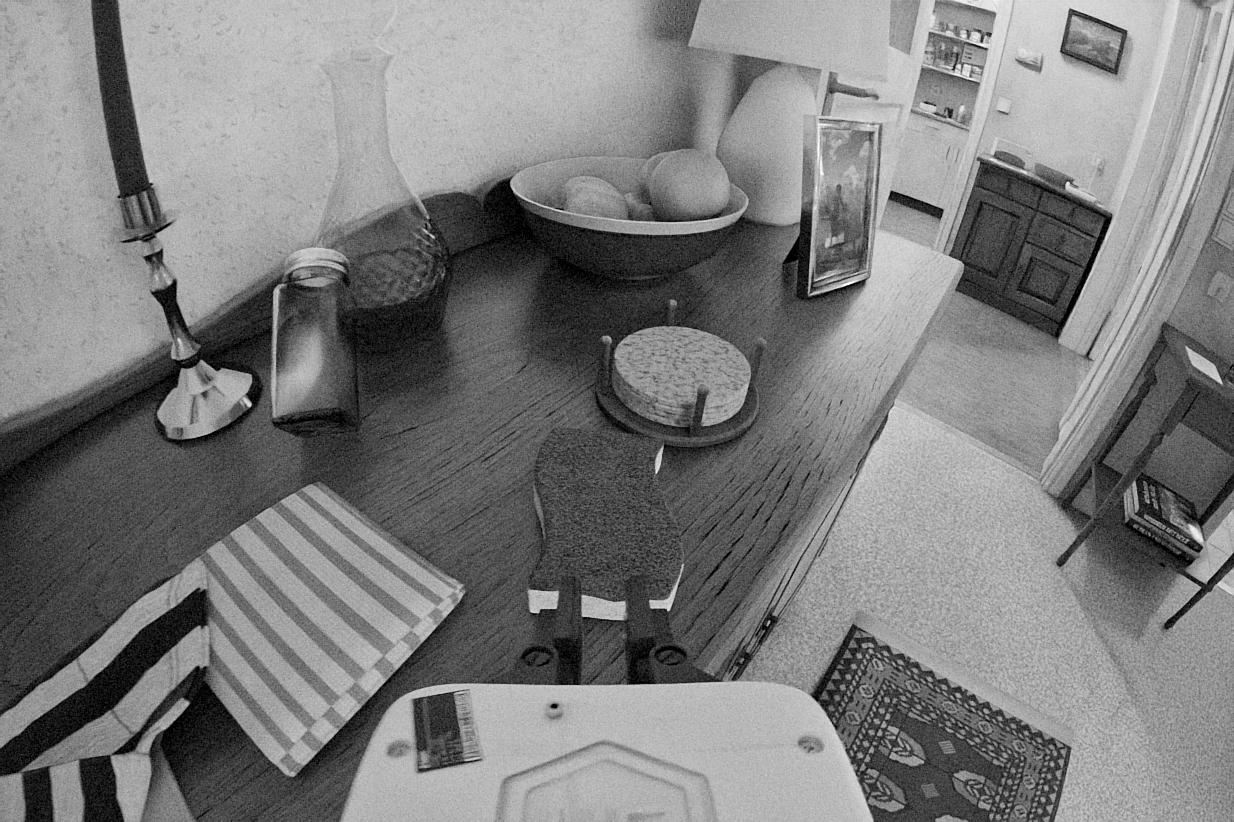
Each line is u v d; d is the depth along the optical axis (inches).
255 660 7.54
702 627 9.73
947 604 48.48
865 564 52.27
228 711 7.20
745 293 20.76
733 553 11.14
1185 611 41.62
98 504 9.92
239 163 13.86
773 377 16.36
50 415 10.79
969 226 104.00
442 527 11.03
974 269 107.96
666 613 7.00
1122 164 84.40
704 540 11.37
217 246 14.54
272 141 14.39
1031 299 101.64
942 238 121.73
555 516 10.25
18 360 10.02
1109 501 45.29
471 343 16.51
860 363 17.52
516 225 23.66
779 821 3.04
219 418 12.40
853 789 3.32
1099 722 36.62
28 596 7.48
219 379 12.89
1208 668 38.81
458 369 15.41
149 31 9.34
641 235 16.95
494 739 3.79
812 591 49.50
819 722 4.02
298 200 16.20
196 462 11.52
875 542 54.62
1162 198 71.33
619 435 12.20
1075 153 90.95
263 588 8.63
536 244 22.97
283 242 16.48
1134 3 64.00
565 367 15.87
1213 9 81.27
